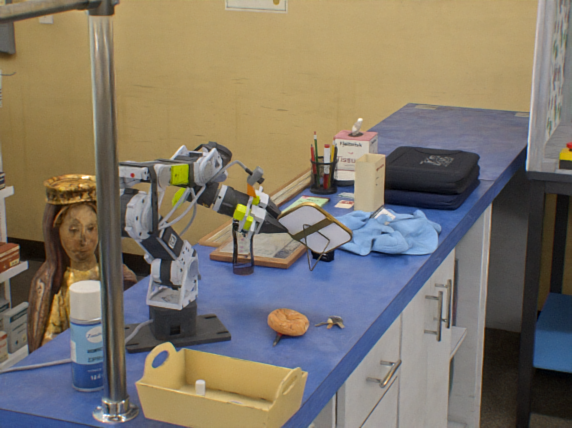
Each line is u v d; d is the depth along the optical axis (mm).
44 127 5337
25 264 4213
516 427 3949
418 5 4562
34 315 3301
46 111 5310
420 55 4613
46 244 3296
